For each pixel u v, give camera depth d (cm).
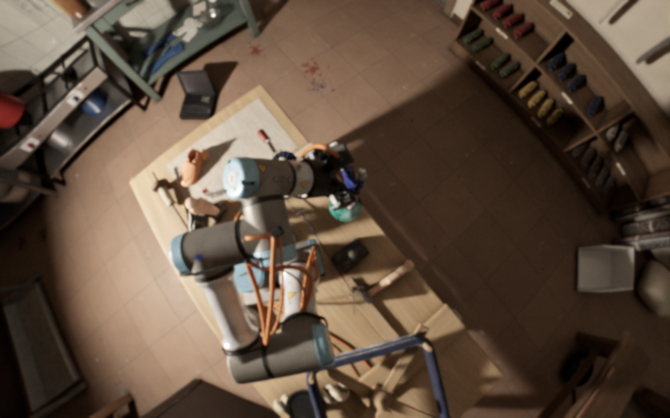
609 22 104.2
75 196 158.7
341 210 70.9
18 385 119.7
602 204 157.1
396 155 172.5
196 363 135.2
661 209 117.9
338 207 50.7
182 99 180.6
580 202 167.5
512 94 177.1
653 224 128.7
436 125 179.2
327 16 203.6
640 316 143.0
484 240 159.3
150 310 142.0
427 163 171.7
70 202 157.3
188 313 143.1
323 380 70.0
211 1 182.6
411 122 179.2
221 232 35.2
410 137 176.2
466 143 176.3
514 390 133.7
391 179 168.2
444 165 171.6
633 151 132.1
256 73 187.0
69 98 119.7
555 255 157.2
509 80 180.4
